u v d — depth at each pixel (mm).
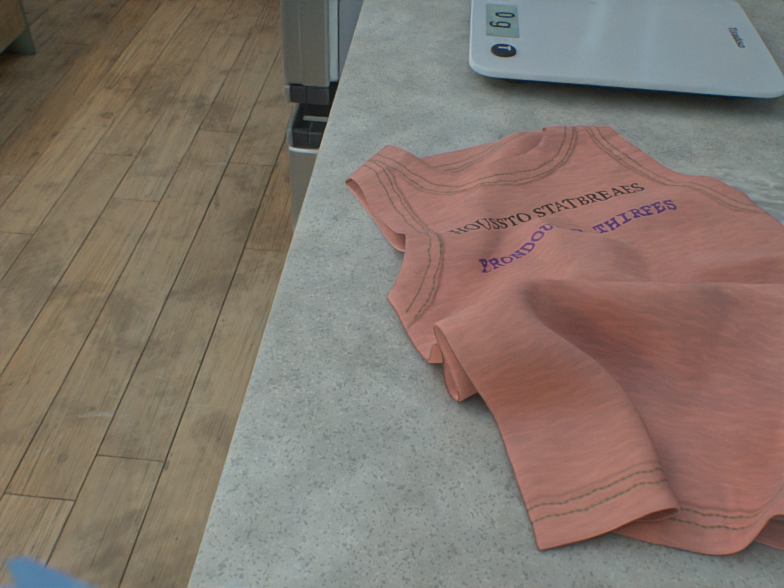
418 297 376
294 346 360
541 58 552
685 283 384
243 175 2084
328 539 288
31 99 2337
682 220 436
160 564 1257
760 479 311
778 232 434
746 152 503
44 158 2106
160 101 2358
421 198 446
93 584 1227
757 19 666
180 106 2341
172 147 2172
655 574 283
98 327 1644
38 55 2548
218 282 1764
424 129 509
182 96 2386
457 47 602
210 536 287
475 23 592
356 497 302
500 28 586
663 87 533
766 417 337
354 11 1163
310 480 307
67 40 2637
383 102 533
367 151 486
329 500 300
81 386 1524
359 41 603
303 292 388
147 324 1656
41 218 1911
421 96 542
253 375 347
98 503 1334
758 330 355
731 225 437
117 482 1366
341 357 356
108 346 1605
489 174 455
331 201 446
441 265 389
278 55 2617
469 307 326
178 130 2240
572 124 521
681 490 307
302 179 1370
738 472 315
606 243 397
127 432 1447
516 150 473
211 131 2242
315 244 416
